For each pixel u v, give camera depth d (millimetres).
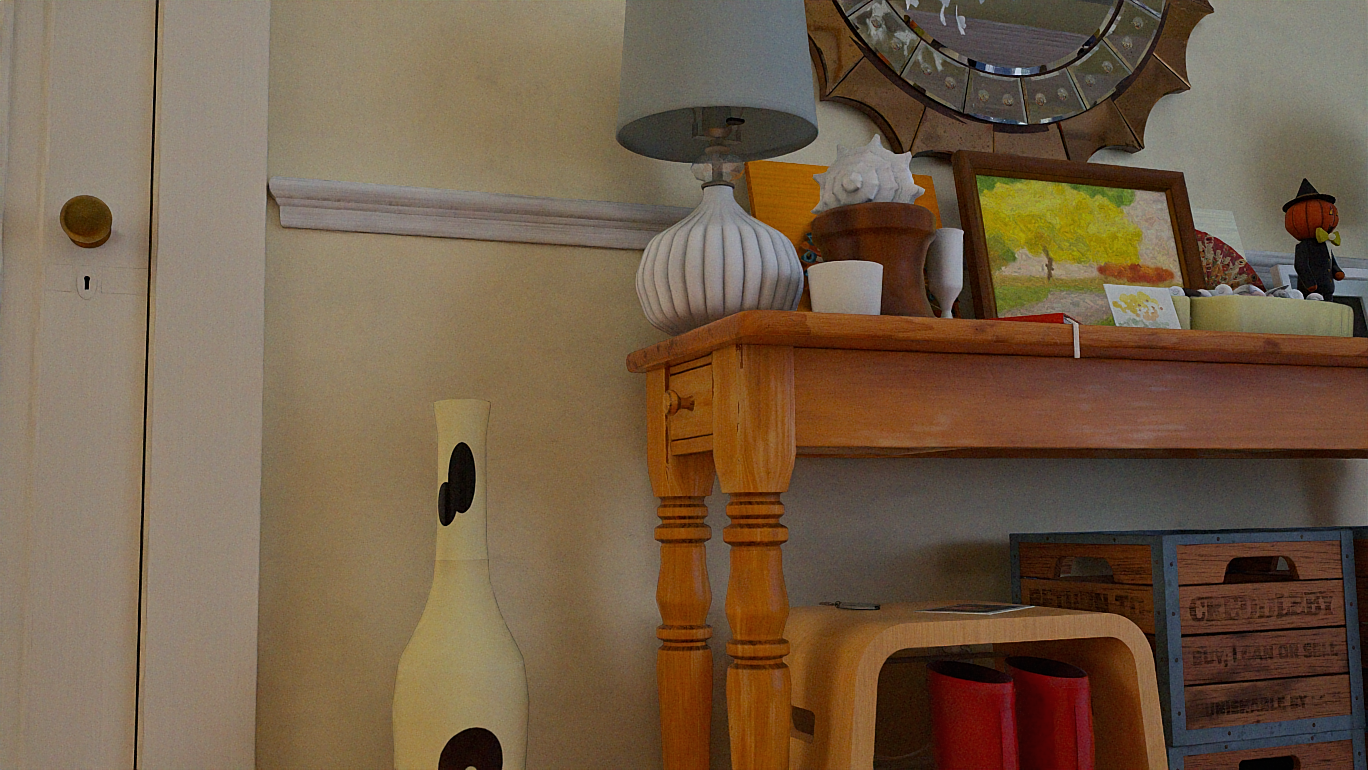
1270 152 2274
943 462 1971
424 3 1753
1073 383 1617
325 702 1615
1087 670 1644
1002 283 1863
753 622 1430
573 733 1723
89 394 1555
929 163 2017
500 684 1472
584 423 1773
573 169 1805
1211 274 2111
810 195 1898
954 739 1491
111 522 1549
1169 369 1673
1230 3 2277
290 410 1636
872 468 1926
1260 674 1670
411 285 1707
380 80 1721
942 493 1965
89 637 1528
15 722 1499
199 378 1581
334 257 1675
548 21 1815
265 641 1597
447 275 1726
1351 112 2355
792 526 1869
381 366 1683
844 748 1431
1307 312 1737
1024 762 1541
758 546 1444
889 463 1937
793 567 1863
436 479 1693
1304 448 1742
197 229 1598
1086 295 1912
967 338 1459
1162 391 1665
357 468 1658
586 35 1833
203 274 1595
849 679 1440
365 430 1667
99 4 1604
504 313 1749
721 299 1555
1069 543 1800
